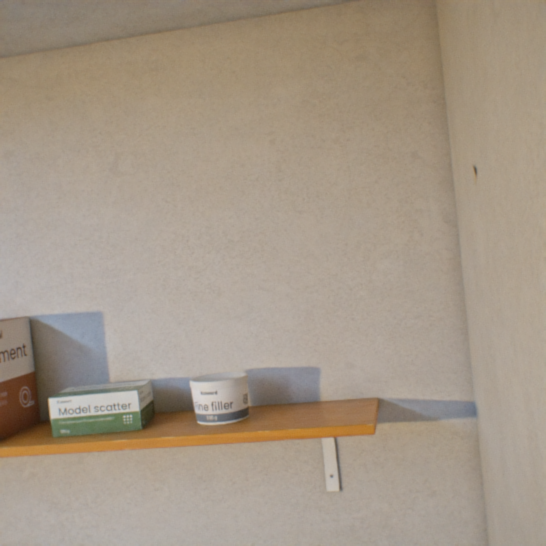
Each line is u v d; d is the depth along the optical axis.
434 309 1.410
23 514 1.568
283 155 1.446
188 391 1.497
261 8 1.394
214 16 1.412
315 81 1.430
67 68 1.512
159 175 1.489
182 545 1.513
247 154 1.458
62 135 1.520
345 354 1.442
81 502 1.545
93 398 1.362
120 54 1.492
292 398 1.463
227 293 1.476
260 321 1.467
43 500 1.559
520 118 0.617
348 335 1.439
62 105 1.517
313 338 1.451
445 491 1.421
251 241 1.463
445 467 1.419
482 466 1.368
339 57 1.421
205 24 1.453
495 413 1.047
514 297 0.752
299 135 1.439
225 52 1.457
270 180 1.452
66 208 1.525
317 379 1.453
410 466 1.430
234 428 1.289
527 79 0.570
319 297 1.446
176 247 1.489
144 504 1.523
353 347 1.439
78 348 1.533
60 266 1.532
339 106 1.424
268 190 1.454
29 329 1.531
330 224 1.436
